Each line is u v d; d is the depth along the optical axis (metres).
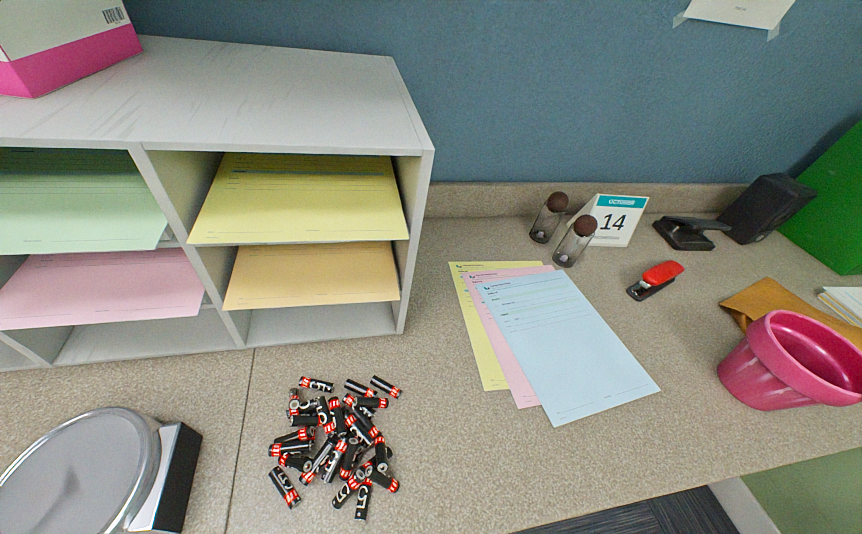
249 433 0.419
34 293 0.372
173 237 0.336
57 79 0.296
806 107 0.763
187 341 0.485
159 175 0.281
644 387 0.530
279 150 0.282
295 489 0.384
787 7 0.586
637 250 0.789
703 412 0.516
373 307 0.569
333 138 0.298
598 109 0.669
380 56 0.496
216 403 0.439
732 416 0.518
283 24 0.477
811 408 0.545
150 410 0.423
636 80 0.638
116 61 0.353
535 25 0.537
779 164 0.890
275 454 0.388
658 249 0.802
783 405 0.494
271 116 0.313
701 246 0.807
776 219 0.793
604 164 0.779
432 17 0.503
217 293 0.396
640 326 0.624
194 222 0.343
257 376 0.470
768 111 0.751
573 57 0.585
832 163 0.821
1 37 0.253
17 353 0.444
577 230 0.651
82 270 0.401
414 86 0.572
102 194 0.342
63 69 0.300
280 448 0.389
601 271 0.720
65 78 0.303
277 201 0.363
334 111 0.339
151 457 0.330
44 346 0.431
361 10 0.481
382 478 0.376
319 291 0.418
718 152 0.817
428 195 0.727
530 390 0.504
